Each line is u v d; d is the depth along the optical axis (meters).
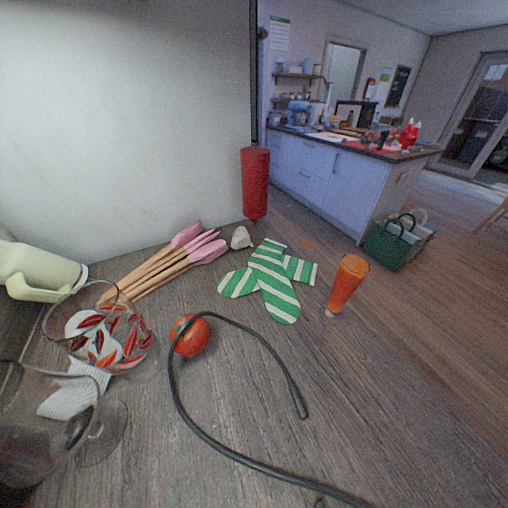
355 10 2.392
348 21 2.431
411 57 3.308
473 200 2.774
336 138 1.914
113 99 0.319
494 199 2.818
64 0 0.237
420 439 0.215
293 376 0.274
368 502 0.178
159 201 0.461
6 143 0.282
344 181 1.784
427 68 3.472
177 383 0.264
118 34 0.279
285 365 0.286
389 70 3.227
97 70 0.290
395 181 1.513
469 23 2.611
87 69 0.284
